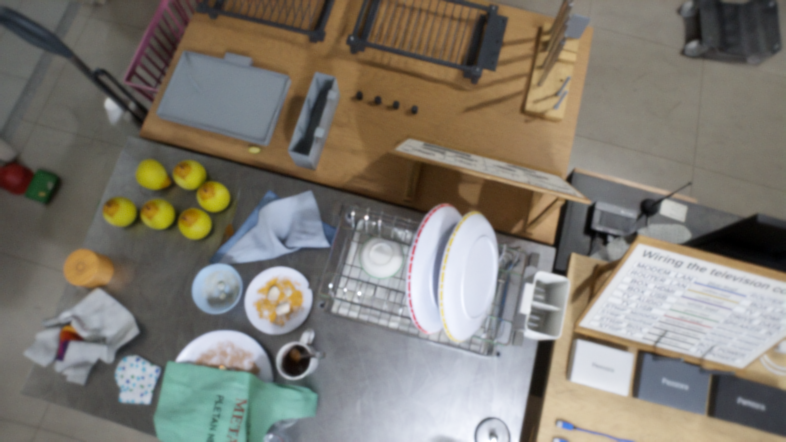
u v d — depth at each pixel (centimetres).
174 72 137.5
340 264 123.0
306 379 116.0
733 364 114.9
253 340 115.0
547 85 139.1
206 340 115.9
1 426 185.9
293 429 113.1
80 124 218.3
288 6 146.6
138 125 157.0
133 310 119.4
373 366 116.9
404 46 143.7
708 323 106.9
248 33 144.1
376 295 119.4
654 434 113.8
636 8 238.1
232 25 144.7
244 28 144.5
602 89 226.3
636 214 155.7
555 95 138.3
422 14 146.6
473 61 140.7
